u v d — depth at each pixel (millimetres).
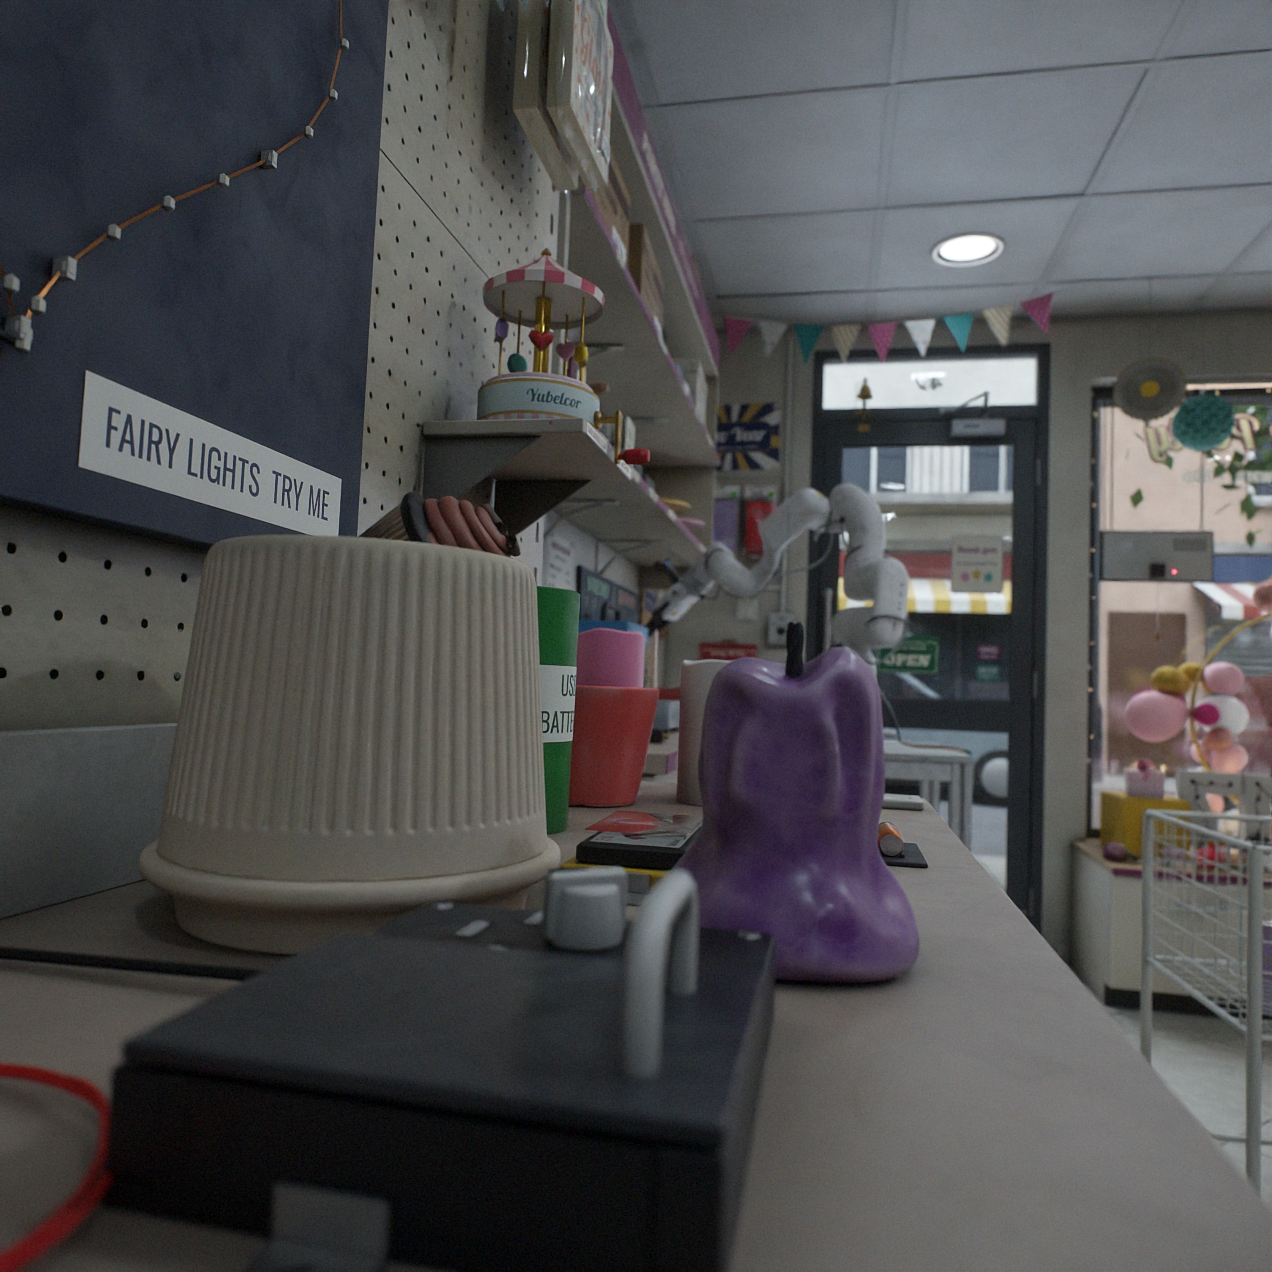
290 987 202
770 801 325
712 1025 190
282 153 499
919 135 2459
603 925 257
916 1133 211
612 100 1667
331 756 322
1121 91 2248
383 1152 158
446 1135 156
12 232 338
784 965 309
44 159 351
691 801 764
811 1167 194
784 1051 255
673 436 2774
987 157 2548
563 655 604
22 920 352
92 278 375
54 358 358
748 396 3832
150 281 407
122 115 388
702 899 330
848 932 313
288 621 329
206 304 443
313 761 321
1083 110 2327
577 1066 167
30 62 343
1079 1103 230
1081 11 1987
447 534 378
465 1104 155
